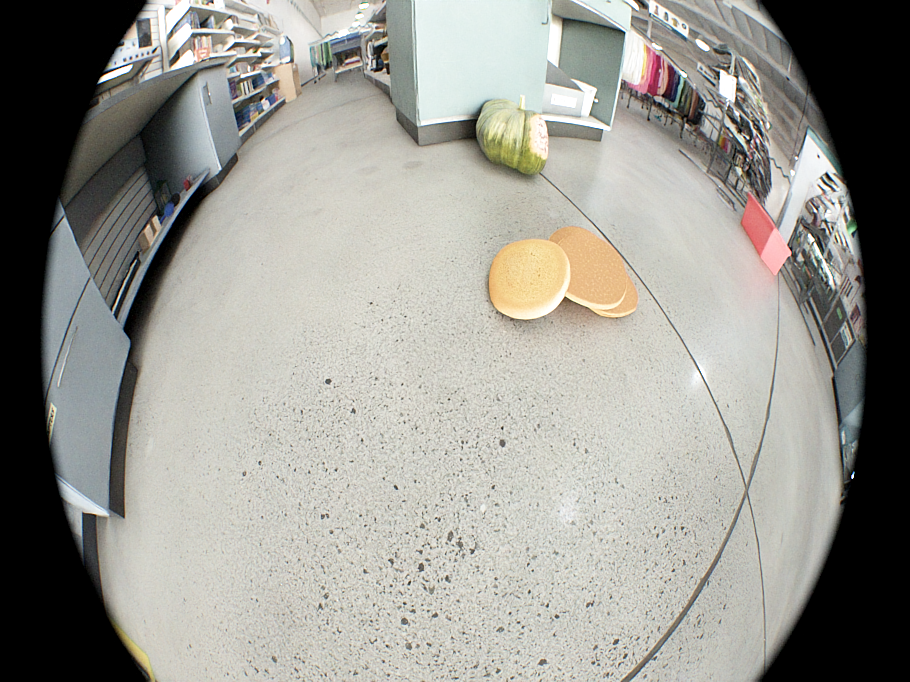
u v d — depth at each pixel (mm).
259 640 165
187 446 308
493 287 484
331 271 540
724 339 449
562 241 492
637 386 395
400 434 364
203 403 363
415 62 642
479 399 392
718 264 644
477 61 685
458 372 416
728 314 501
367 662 192
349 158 903
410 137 994
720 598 139
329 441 353
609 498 305
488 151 734
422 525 301
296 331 457
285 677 141
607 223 662
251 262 584
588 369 416
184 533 214
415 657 204
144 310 534
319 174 846
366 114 1350
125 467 201
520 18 572
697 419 349
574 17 780
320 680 158
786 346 431
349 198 711
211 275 577
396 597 249
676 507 275
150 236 511
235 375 402
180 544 196
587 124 1020
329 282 522
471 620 235
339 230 622
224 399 373
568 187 762
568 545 278
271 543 261
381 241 588
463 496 321
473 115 861
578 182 794
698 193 1097
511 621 231
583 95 942
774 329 483
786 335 468
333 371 414
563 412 379
